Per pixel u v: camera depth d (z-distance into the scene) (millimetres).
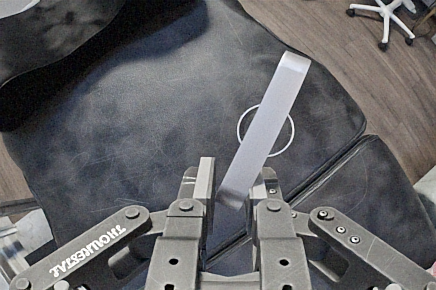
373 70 1236
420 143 1217
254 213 97
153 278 59
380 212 471
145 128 454
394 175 491
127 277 84
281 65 102
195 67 471
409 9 1301
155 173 449
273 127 104
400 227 473
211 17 491
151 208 443
